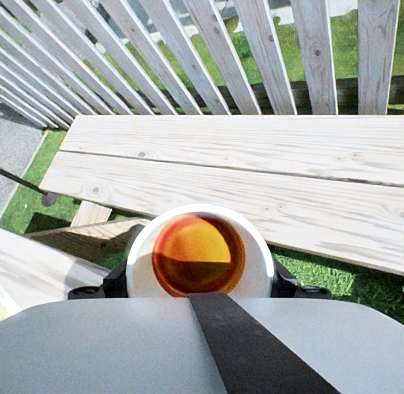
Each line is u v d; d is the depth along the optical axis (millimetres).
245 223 123
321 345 51
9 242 421
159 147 777
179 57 872
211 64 1504
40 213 1612
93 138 924
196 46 1621
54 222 1529
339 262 876
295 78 1232
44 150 1864
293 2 607
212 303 70
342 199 519
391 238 462
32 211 1652
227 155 669
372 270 831
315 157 574
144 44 870
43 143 1904
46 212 1593
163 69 949
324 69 739
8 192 1852
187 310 68
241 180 626
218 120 725
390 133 529
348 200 514
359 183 518
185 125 768
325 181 545
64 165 932
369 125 553
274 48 730
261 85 932
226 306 66
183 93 1035
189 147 730
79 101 1367
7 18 970
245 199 603
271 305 73
